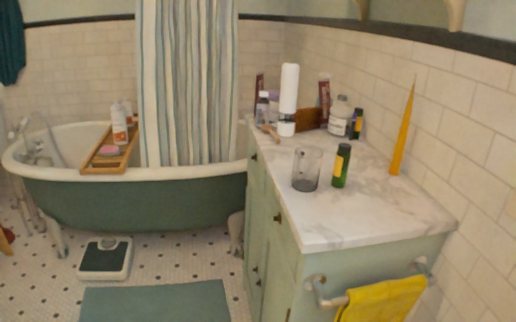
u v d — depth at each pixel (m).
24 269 1.375
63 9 1.556
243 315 1.293
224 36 1.156
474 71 0.511
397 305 0.550
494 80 0.464
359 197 0.641
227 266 1.572
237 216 1.538
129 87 1.826
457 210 0.572
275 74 1.945
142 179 1.237
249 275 1.281
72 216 1.366
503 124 0.452
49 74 1.691
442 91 0.608
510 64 0.423
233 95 1.252
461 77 0.547
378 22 0.816
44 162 1.620
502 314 0.428
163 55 1.149
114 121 1.385
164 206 1.391
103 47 1.692
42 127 1.823
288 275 0.650
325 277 0.568
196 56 1.148
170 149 1.327
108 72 1.762
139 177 1.228
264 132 0.953
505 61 0.432
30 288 1.273
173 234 1.780
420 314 0.666
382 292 0.529
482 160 0.505
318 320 0.641
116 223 1.405
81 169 1.157
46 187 1.280
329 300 0.517
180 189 1.361
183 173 1.262
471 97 0.525
